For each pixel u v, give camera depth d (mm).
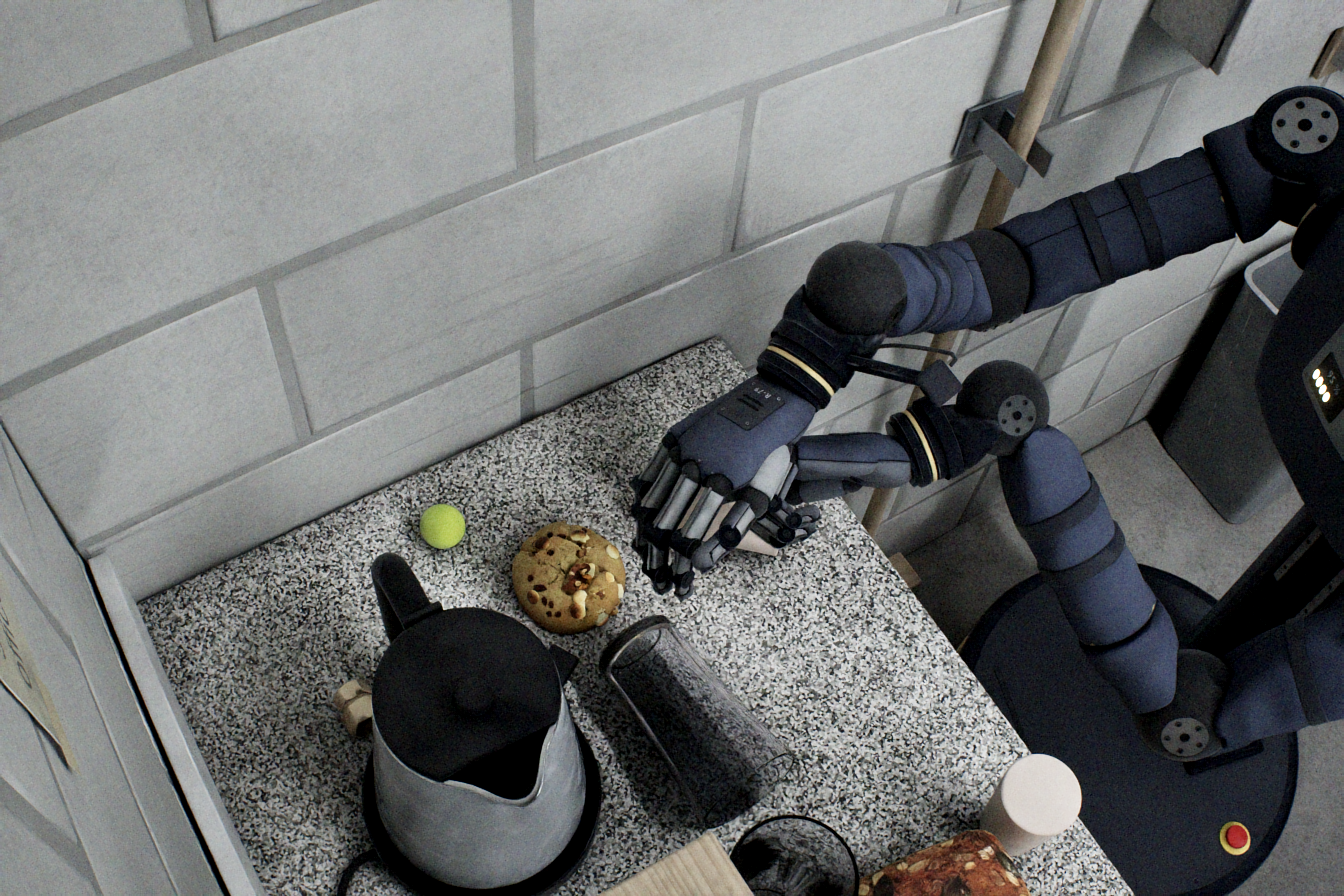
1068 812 908
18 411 825
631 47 894
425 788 799
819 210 1192
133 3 648
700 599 1102
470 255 973
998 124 1233
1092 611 1020
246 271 855
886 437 991
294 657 1045
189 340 872
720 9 912
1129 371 2093
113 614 954
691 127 999
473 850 864
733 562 1123
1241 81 1482
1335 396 1064
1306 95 1092
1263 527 2259
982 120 1205
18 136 669
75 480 910
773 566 1124
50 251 743
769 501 914
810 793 1018
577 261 1053
